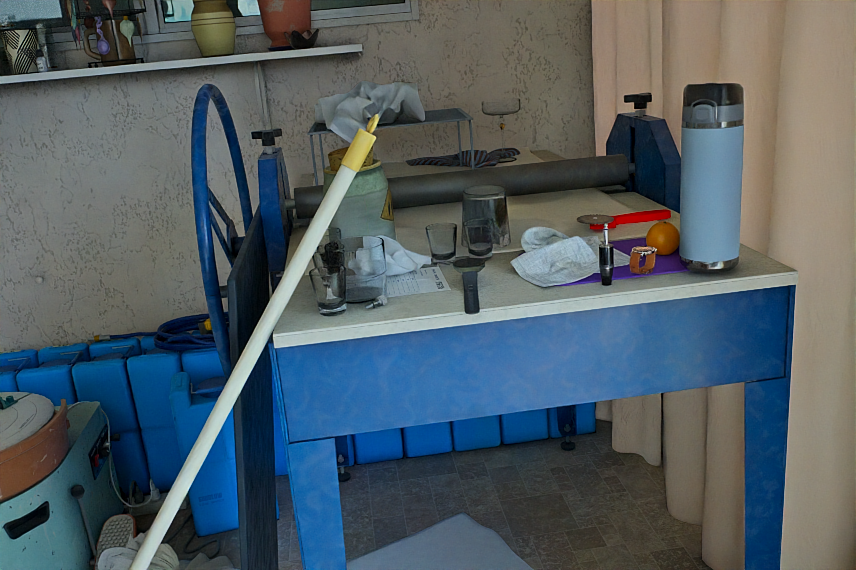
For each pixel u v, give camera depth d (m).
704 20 1.629
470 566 1.944
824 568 1.456
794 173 1.284
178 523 2.239
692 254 1.106
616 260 1.202
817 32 1.213
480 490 2.271
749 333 1.142
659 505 2.128
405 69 2.448
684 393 1.897
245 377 1.048
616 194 1.669
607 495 2.194
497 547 2.011
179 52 2.356
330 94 2.443
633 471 2.298
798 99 1.252
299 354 1.068
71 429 2.010
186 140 2.430
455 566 1.952
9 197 2.414
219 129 2.432
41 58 2.140
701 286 1.085
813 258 1.308
